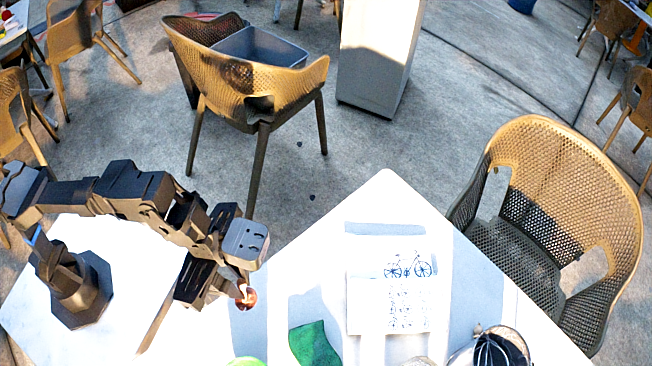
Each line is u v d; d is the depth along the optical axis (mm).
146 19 2768
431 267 648
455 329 580
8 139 1198
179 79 2197
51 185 418
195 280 411
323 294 618
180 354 532
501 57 2659
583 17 3948
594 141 2100
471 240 1035
